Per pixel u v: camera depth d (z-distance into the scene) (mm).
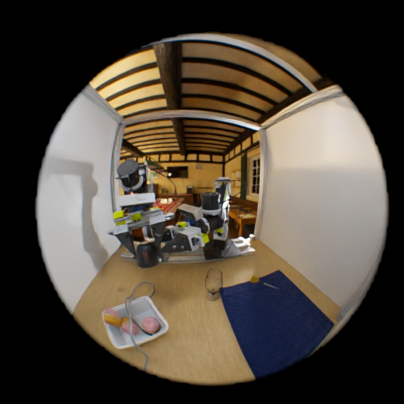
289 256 472
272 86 620
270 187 665
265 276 406
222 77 659
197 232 221
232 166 3739
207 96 1110
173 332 149
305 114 237
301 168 391
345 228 165
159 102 1105
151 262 192
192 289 354
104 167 373
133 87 472
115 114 262
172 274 427
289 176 485
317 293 194
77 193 190
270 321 172
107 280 249
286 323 138
